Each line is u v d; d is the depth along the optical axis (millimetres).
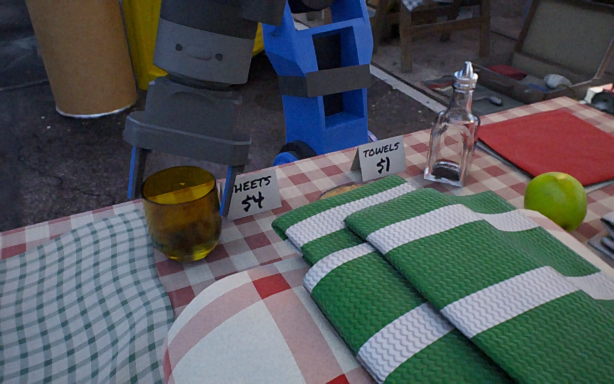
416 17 3333
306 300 358
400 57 3315
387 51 3418
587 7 2729
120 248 570
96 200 1960
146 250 567
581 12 2759
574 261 392
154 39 2688
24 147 2323
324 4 816
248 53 465
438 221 396
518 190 664
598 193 657
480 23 3196
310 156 865
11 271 540
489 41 3268
